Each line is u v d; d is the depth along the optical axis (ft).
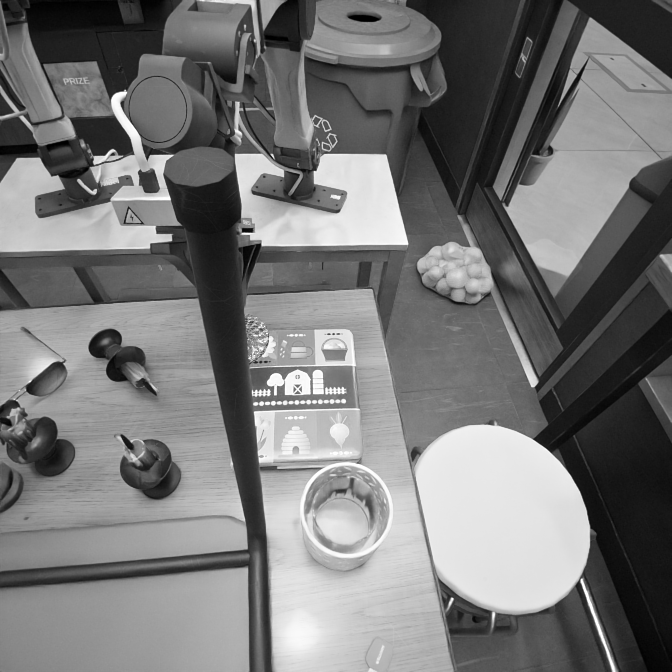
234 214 0.535
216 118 1.203
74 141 2.457
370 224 2.853
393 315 5.439
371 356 2.143
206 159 0.506
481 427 2.556
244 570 1.510
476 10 5.528
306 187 2.863
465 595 2.040
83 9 5.040
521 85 4.812
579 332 4.153
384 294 3.144
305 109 2.378
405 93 5.013
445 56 6.682
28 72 2.122
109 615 1.404
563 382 4.357
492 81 5.301
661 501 3.192
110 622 1.392
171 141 1.071
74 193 2.753
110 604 1.423
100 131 6.306
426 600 1.528
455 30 6.228
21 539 1.525
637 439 3.411
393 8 5.179
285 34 1.862
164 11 5.184
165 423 1.885
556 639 3.460
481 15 5.409
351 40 4.556
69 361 2.046
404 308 5.516
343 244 2.727
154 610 1.421
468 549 2.156
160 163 3.168
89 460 1.770
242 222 1.383
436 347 5.178
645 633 3.351
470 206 6.391
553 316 4.594
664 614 3.183
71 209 2.802
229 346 0.707
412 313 5.473
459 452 2.460
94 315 2.216
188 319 2.228
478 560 2.126
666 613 3.164
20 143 6.879
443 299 5.638
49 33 5.189
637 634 3.440
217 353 0.721
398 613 1.500
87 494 1.688
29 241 2.627
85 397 1.939
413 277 5.848
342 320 2.269
